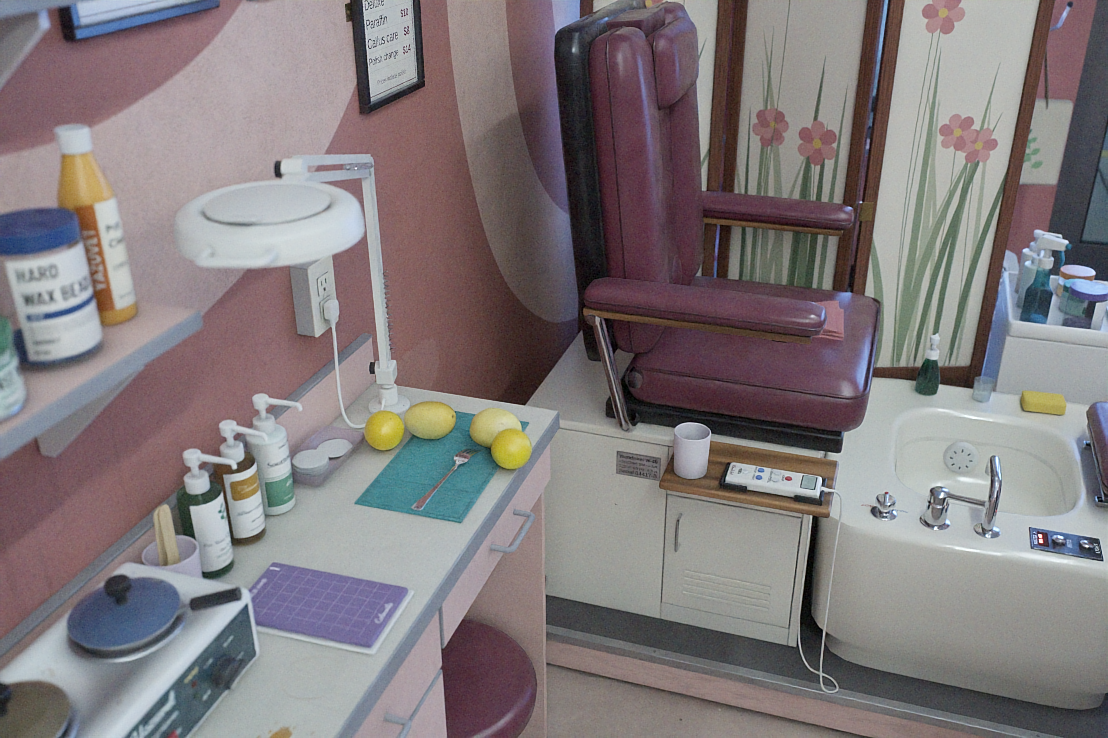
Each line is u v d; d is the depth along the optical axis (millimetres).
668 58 2103
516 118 2501
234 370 1547
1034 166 3749
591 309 2127
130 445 1351
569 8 2756
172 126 1342
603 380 2512
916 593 2180
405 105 1947
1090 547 2069
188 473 1392
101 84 1215
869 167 2636
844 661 2364
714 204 2638
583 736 2316
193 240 1127
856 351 2276
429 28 1997
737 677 2333
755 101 2766
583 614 2510
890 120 2592
